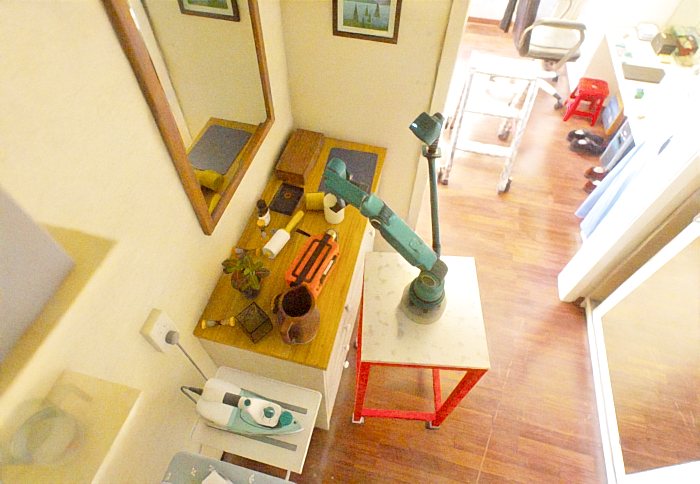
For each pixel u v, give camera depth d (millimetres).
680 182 1595
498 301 2382
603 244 2017
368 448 1907
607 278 2129
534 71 2493
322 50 1551
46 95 642
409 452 1899
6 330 384
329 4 1410
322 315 1335
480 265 2532
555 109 3494
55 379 778
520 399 2049
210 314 1332
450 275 1440
